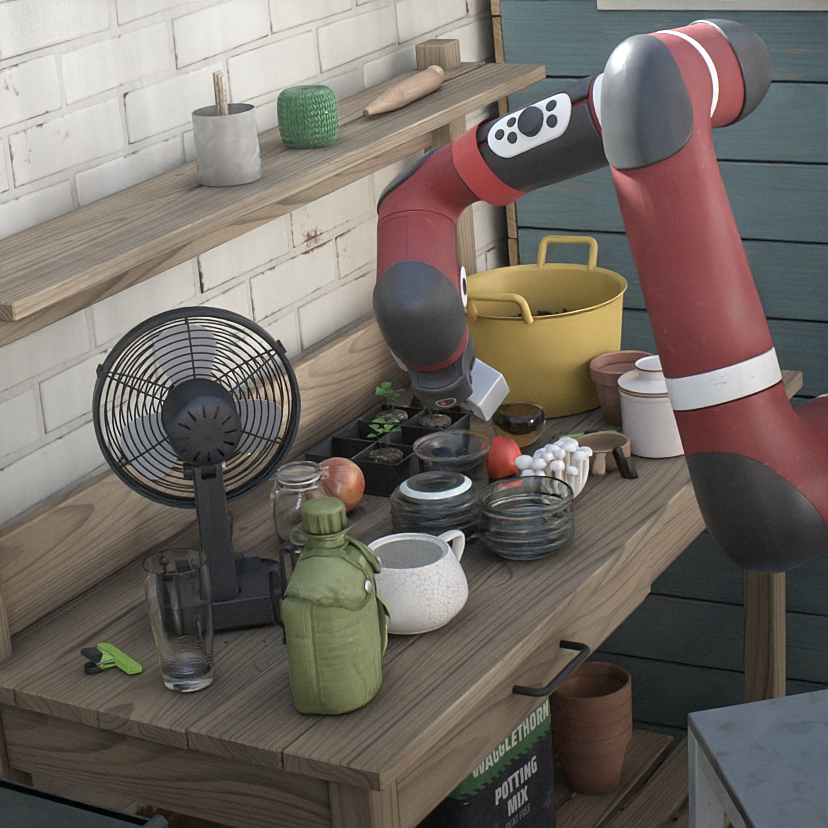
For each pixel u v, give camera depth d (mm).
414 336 2180
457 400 2275
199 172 2472
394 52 3100
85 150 2495
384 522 2529
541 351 2790
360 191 3029
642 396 2617
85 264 2167
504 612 2236
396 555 2295
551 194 3291
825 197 3028
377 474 2610
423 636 2200
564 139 2103
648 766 3035
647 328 3245
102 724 2109
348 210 3002
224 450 2212
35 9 2408
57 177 2455
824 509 1841
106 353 2538
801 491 1831
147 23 2593
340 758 1950
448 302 2177
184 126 2664
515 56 3276
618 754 2952
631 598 2477
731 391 1835
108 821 1665
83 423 2507
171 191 2460
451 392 2251
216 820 2093
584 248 3279
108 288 2437
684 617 3314
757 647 2947
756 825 1888
